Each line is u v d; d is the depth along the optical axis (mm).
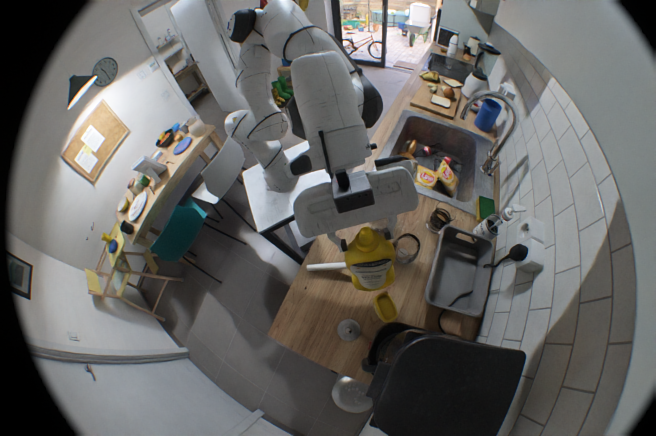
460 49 1506
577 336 158
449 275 577
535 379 197
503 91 705
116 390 310
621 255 118
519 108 601
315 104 221
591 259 187
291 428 978
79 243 652
